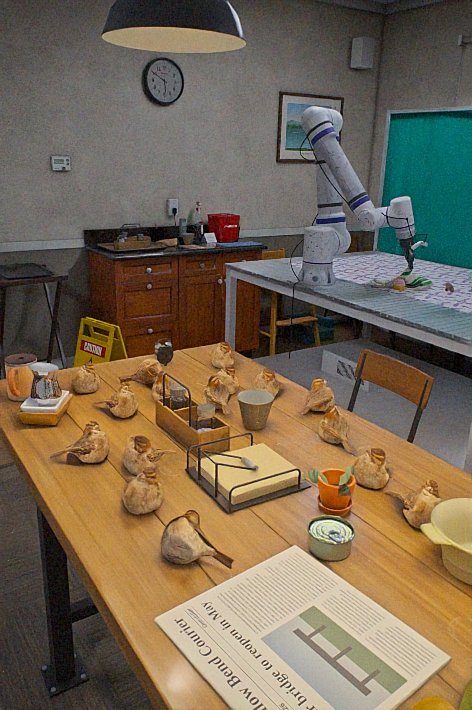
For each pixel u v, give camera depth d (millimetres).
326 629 834
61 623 1752
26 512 2664
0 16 3515
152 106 4163
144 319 4045
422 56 4766
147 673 764
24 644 1959
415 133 3926
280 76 4645
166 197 4415
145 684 777
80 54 3813
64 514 1085
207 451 1180
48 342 4241
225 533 1045
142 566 956
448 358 4761
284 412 1540
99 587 908
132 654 805
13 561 2348
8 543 2453
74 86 3848
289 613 861
